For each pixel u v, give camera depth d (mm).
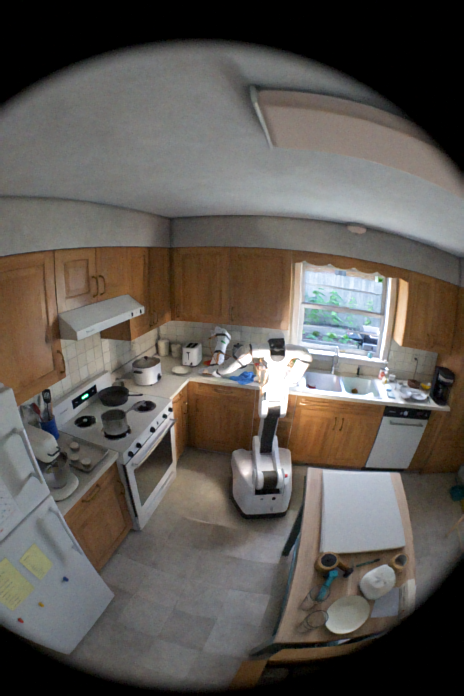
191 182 1233
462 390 1757
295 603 694
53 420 1684
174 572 1637
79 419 1959
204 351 3266
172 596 1421
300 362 2032
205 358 3204
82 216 1423
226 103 420
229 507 2294
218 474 2724
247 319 2666
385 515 995
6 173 605
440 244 1442
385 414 2192
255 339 3029
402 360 2491
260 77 276
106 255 1778
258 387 2525
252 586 1486
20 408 1562
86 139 562
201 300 2753
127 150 724
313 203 1479
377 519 989
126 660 803
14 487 736
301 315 2844
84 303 1661
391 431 2219
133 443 1759
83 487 1337
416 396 2153
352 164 673
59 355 1511
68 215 1312
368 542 875
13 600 553
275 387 2064
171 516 2197
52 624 709
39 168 686
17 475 757
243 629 1117
